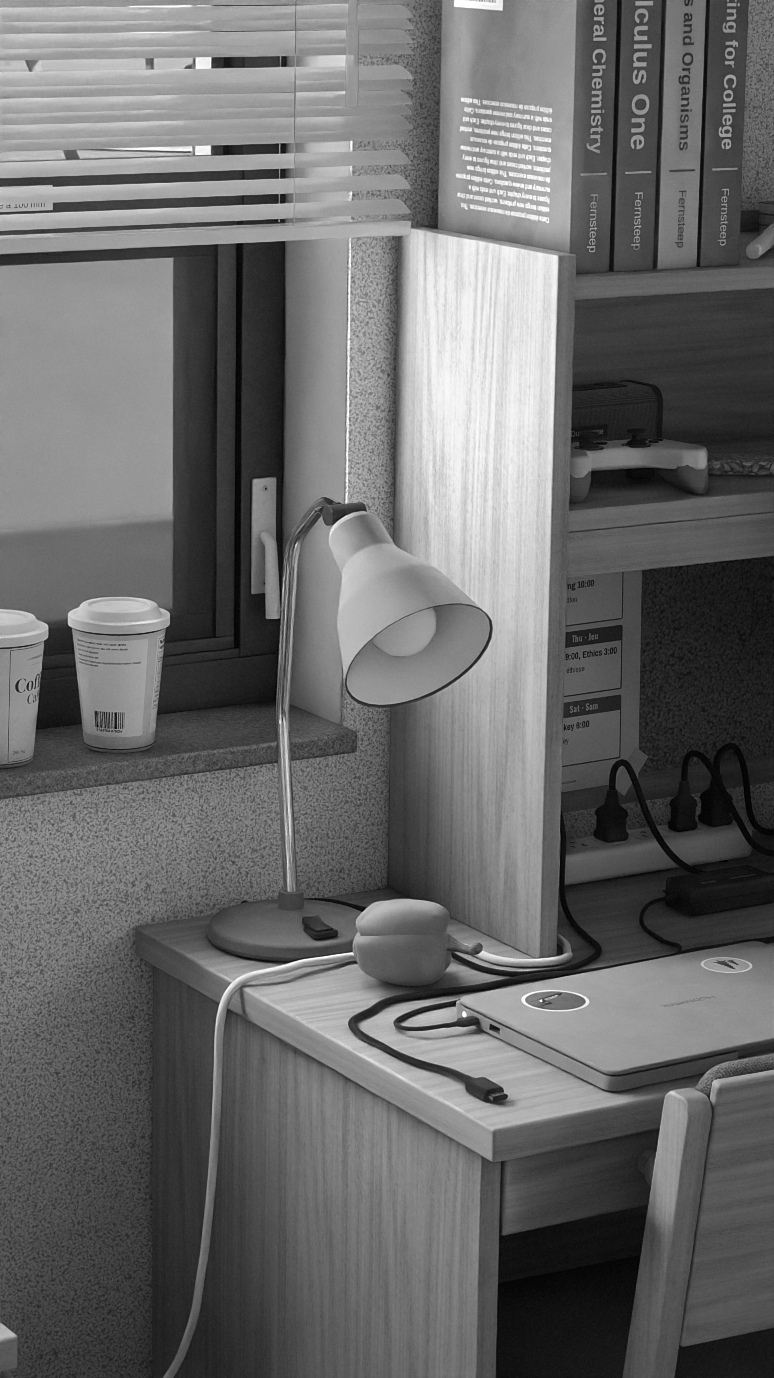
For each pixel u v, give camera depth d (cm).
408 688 299.6
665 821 351.0
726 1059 285.4
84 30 294.8
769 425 346.0
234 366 329.3
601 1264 326.5
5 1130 319.2
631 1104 278.0
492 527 312.1
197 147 341.8
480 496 313.2
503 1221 278.3
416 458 321.8
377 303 321.7
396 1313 289.8
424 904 303.8
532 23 303.4
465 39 312.7
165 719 329.7
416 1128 283.9
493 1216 277.6
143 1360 332.0
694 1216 270.7
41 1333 325.6
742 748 351.7
